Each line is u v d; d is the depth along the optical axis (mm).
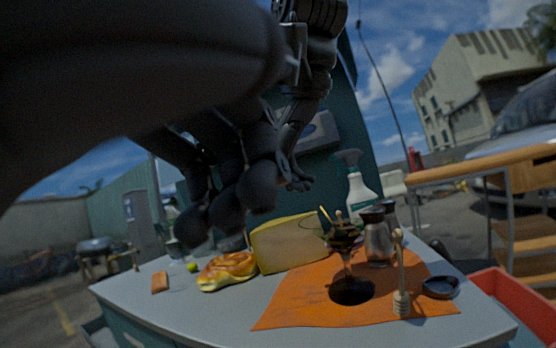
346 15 137
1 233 1786
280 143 204
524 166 430
